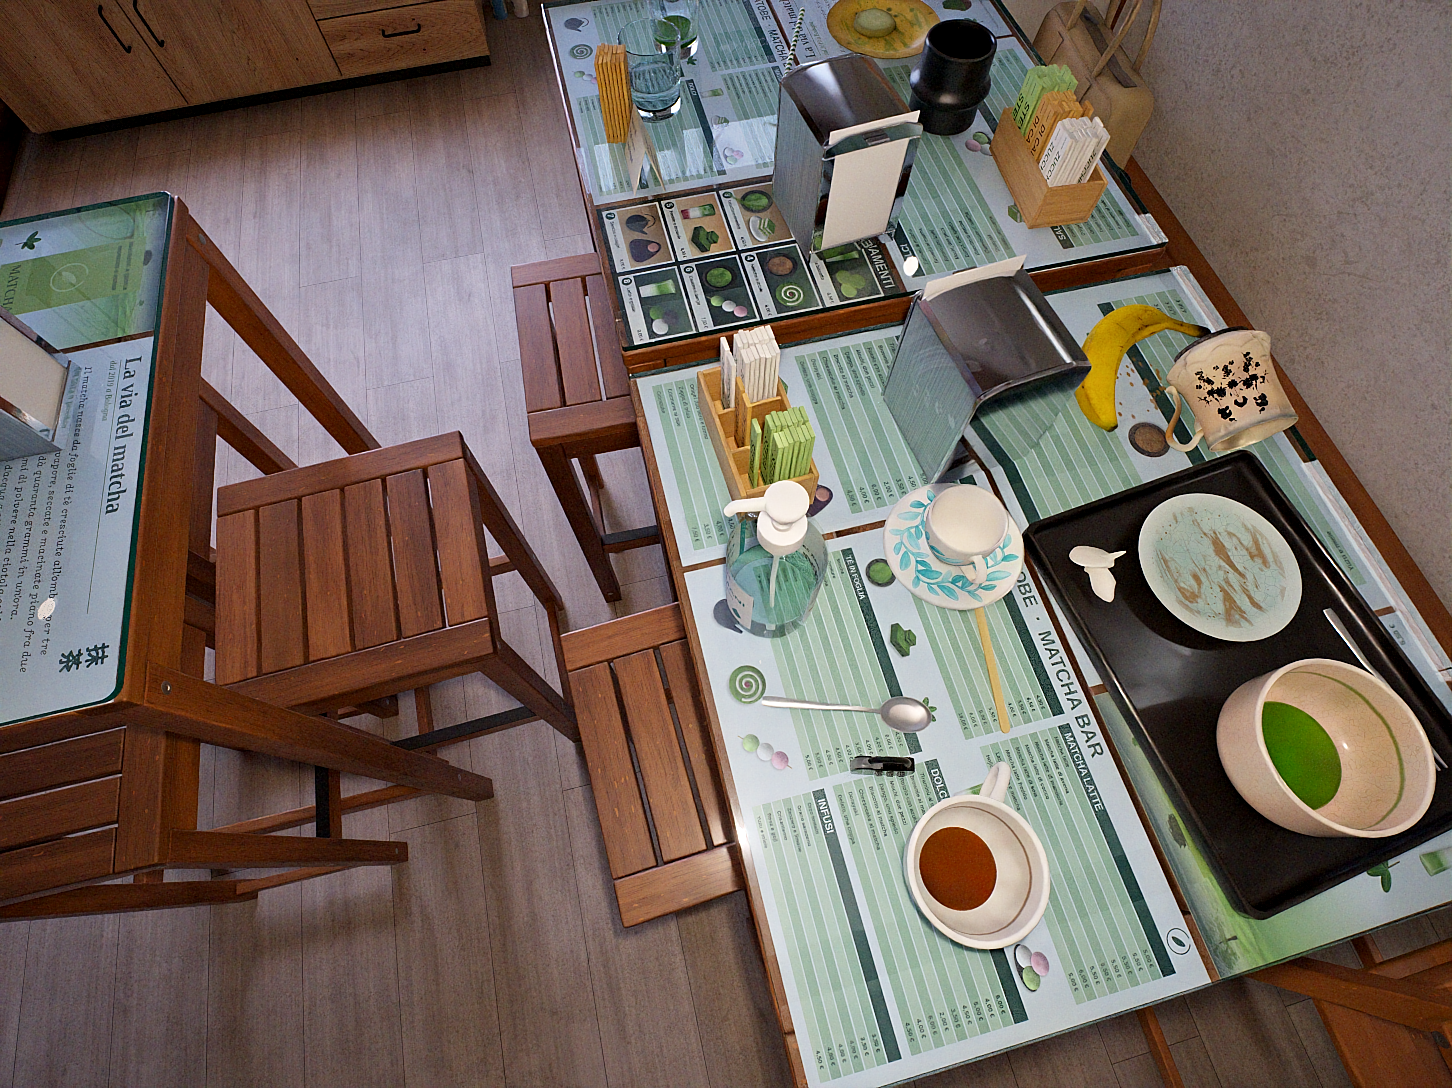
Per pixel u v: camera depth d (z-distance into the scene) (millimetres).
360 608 943
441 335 2059
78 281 768
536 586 1543
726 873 810
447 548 978
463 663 922
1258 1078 1321
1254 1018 1361
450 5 2314
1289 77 994
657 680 901
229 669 910
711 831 828
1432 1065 836
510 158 2363
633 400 699
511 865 1485
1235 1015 1363
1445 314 872
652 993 1389
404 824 1518
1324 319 1027
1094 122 706
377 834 1510
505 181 2318
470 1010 1378
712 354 762
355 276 2155
